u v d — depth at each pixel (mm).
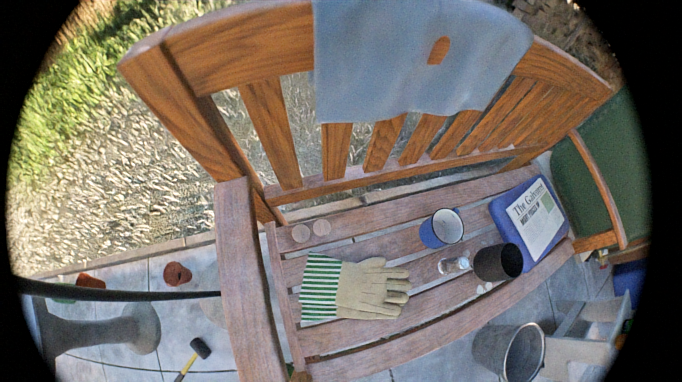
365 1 109
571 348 435
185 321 749
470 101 250
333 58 160
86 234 886
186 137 193
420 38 142
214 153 233
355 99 213
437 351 722
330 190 446
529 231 449
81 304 696
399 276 428
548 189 516
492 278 385
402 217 501
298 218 903
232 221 269
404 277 430
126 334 561
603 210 443
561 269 830
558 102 297
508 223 468
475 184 543
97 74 1204
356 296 409
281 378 196
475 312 409
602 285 746
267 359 205
